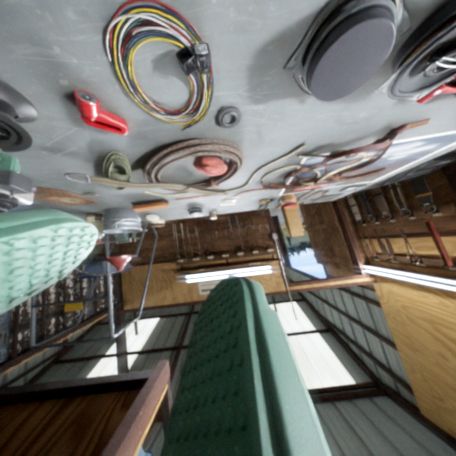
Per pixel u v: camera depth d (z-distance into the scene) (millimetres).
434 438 1706
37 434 580
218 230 2156
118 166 362
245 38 161
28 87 182
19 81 175
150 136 281
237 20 147
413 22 165
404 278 1612
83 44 151
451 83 238
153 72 182
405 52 181
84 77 178
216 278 2023
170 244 2237
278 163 440
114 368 3336
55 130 244
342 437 1825
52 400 717
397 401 2139
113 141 282
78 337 4207
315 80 177
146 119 244
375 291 2122
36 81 177
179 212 880
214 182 478
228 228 2258
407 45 178
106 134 264
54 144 273
